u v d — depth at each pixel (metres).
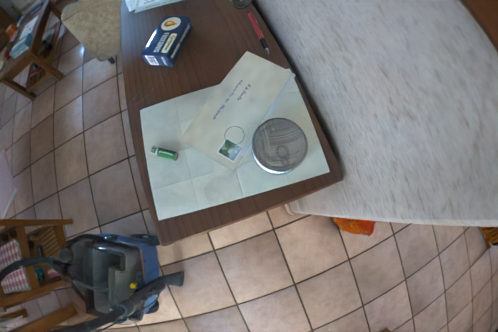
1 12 1.074
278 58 0.383
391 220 0.263
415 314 0.991
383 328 0.983
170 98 0.367
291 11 0.303
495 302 0.950
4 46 1.426
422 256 1.065
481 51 0.077
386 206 0.265
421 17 0.111
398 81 0.171
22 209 1.083
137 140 0.352
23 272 0.601
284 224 1.109
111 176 1.142
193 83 0.372
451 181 0.144
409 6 0.115
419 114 0.161
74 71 1.290
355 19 0.184
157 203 0.332
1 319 0.475
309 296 1.035
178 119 0.358
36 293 0.593
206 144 0.349
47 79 1.288
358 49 0.206
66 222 1.021
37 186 1.119
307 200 0.681
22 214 1.076
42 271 0.881
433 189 0.170
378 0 0.141
